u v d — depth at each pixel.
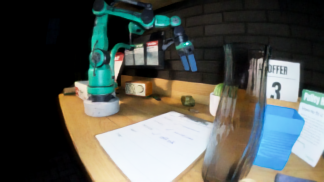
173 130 0.328
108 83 0.422
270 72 0.284
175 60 0.708
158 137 0.290
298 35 0.290
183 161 0.206
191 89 0.628
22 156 0.721
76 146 0.217
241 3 0.427
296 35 0.296
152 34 0.791
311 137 0.129
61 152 1.136
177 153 0.230
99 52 0.387
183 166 0.192
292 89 0.238
